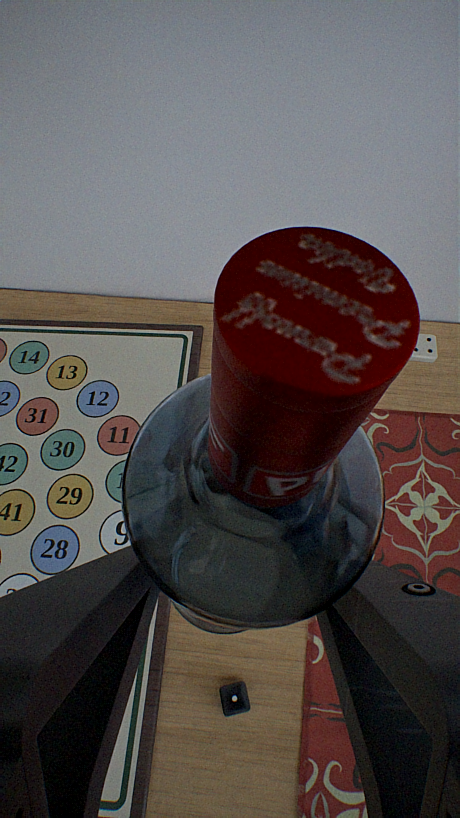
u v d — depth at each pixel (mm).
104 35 260
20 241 405
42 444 374
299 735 285
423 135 286
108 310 441
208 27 251
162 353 409
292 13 241
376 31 243
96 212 369
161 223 370
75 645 78
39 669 66
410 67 255
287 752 282
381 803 85
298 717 290
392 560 330
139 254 402
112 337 419
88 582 98
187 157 319
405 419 379
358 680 102
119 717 102
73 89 288
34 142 322
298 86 271
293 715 290
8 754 62
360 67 258
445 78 258
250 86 274
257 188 333
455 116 274
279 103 280
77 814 85
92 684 102
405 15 236
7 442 375
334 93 272
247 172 323
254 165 318
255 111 286
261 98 279
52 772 88
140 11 248
